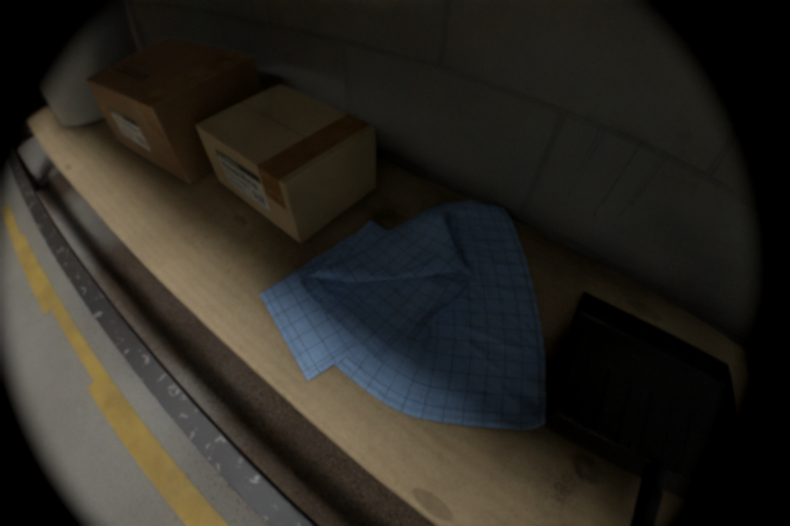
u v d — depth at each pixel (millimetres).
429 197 597
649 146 393
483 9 410
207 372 633
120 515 479
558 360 420
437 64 506
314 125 518
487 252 521
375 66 577
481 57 457
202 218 568
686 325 445
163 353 654
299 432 573
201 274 499
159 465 532
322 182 491
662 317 454
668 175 399
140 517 481
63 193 955
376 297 470
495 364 416
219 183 622
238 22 703
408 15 477
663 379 396
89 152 702
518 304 466
